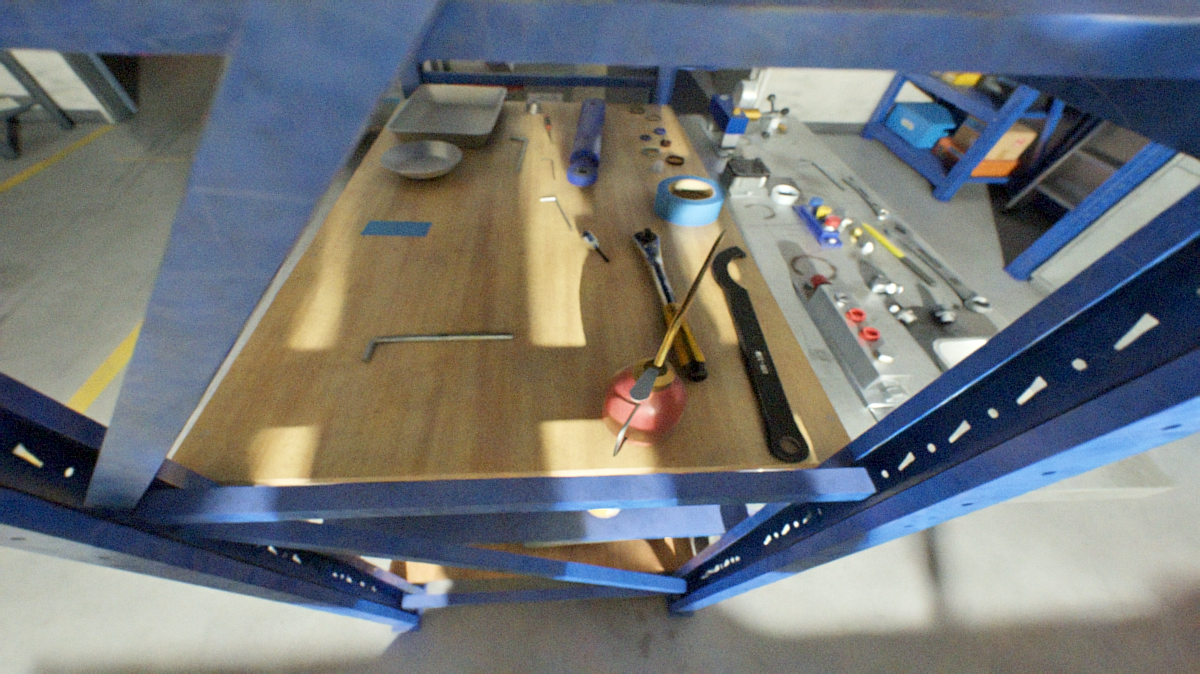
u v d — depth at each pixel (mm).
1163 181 1629
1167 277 243
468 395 524
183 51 139
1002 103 2420
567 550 1068
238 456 460
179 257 140
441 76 1171
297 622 1072
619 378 455
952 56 151
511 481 390
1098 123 2295
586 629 1082
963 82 2628
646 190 885
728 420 512
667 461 473
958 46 148
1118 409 224
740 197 952
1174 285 240
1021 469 272
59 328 1708
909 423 356
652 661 1042
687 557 1066
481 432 490
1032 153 2649
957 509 350
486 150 988
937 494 331
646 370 426
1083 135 2347
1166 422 220
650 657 1047
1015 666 1059
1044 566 1221
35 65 2731
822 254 815
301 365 546
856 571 1195
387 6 89
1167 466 1452
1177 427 226
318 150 113
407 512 382
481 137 967
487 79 1182
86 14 131
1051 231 1983
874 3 144
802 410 525
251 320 1772
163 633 1048
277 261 143
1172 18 144
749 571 654
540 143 1023
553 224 787
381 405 510
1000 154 2573
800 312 701
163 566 391
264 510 365
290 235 135
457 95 1166
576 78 1190
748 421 512
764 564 607
